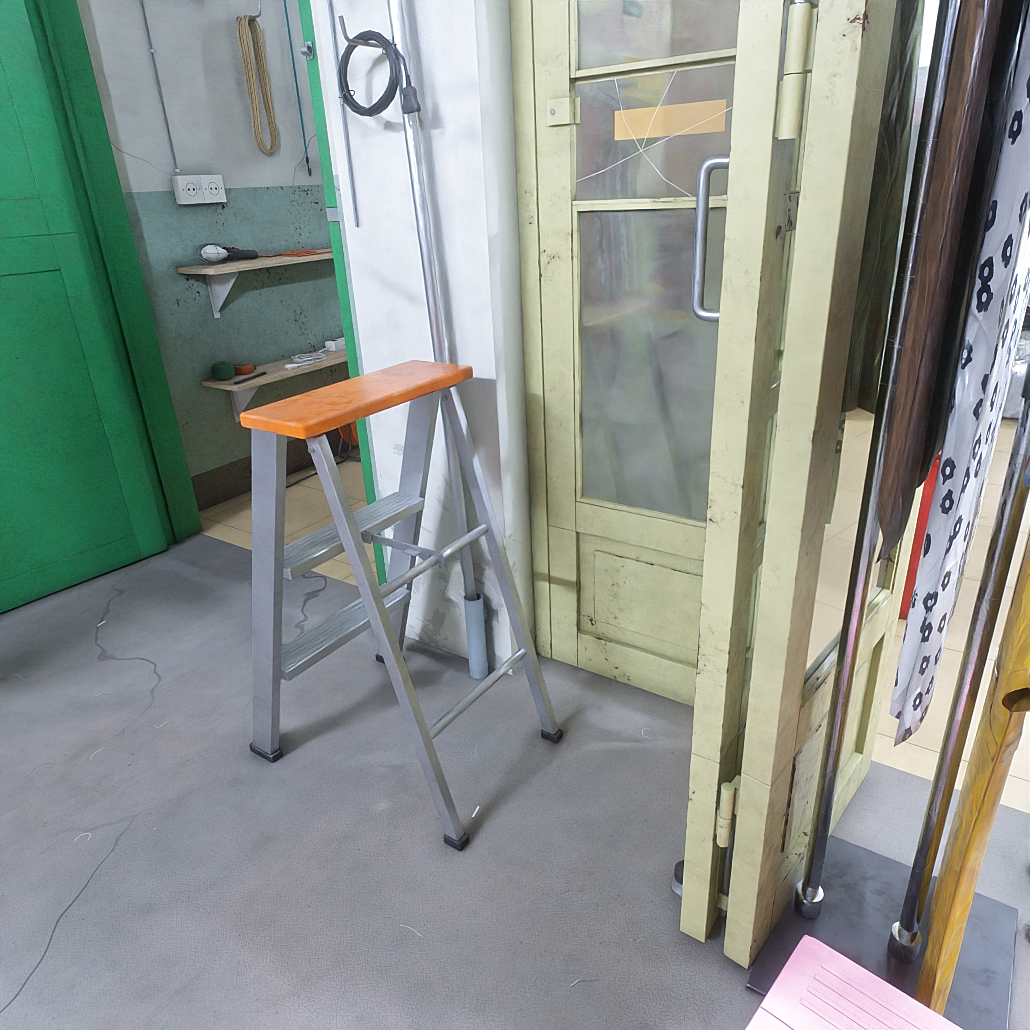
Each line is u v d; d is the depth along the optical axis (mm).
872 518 883
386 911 1213
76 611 2163
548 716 1542
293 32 2744
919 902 1038
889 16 642
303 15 1432
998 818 1324
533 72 1325
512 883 1250
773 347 811
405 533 1628
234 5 2540
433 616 1867
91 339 2175
